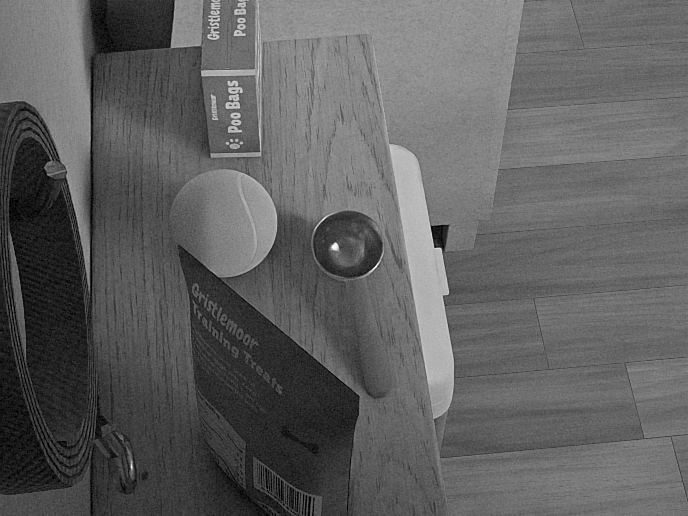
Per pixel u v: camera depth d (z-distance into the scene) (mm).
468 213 2008
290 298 842
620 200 2155
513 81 2301
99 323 831
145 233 871
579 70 2317
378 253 843
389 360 817
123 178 897
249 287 847
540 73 2312
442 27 1688
